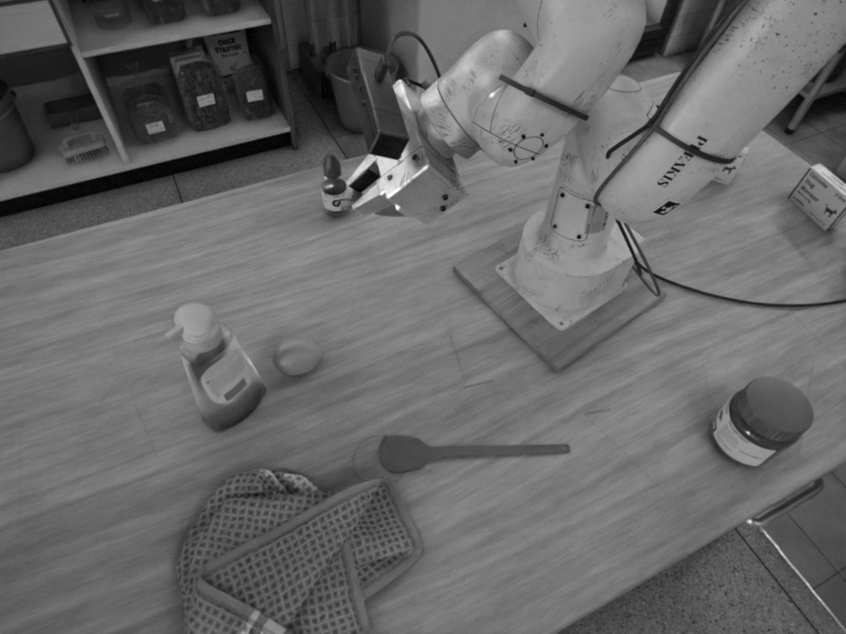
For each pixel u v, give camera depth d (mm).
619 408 665
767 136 1011
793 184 931
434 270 787
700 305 766
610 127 516
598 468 619
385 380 677
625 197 493
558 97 458
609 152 493
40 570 537
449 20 2127
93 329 706
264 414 644
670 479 614
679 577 1370
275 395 659
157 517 570
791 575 1382
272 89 2306
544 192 896
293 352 644
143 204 2092
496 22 2224
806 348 728
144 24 1860
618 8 416
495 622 524
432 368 689
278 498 551
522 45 502
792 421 567
